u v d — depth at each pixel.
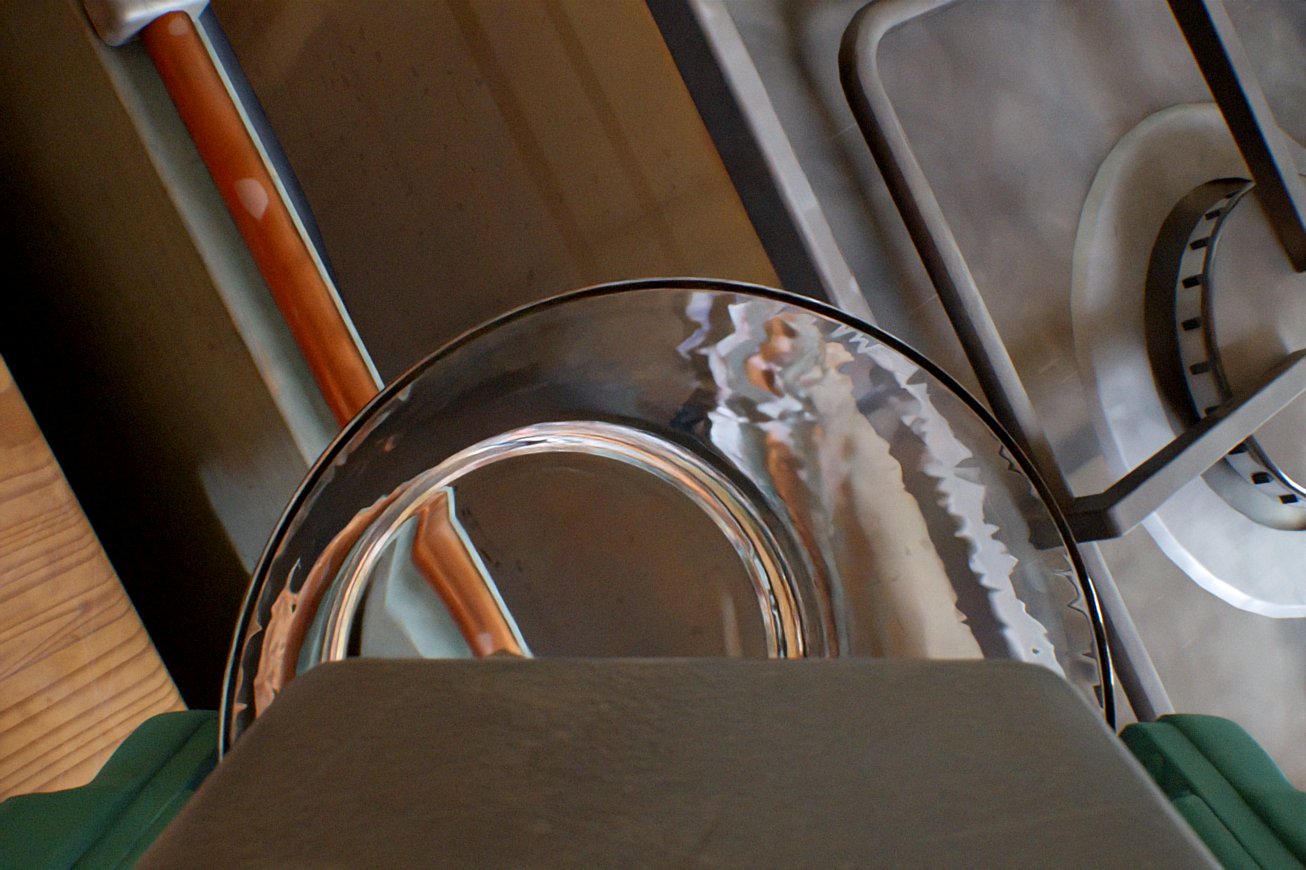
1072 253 0.400
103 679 0.310
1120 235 0.406
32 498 0.309
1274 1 0.469
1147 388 0.401
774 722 0.051
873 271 0.362
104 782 0.127
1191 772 0.130
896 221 0.369
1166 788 0.134
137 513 0.390
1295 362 0.390
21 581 0.305
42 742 0.301
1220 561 0.404
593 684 0.055
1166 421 0.402
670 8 0.351
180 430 0.334
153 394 0.337
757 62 0.355
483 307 0.477
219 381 0.302
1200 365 0.395
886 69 0.376
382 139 0.481
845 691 0.054
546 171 0.419
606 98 0.385
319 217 0.539
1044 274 0.393
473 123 0.437
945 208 0.378
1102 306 0.398
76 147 0.307
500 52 0.411
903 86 0.378
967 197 0.383
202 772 0.133
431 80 0.444
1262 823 0.119
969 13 0.396
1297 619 0.421
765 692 0.054
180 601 0.394
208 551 0.356
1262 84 0.458
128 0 0.267
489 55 0.416
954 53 0.390
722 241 0.374
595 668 0.057
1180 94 0.436
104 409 0.372
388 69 0.460
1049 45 0.410
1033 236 0.393
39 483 0.310
